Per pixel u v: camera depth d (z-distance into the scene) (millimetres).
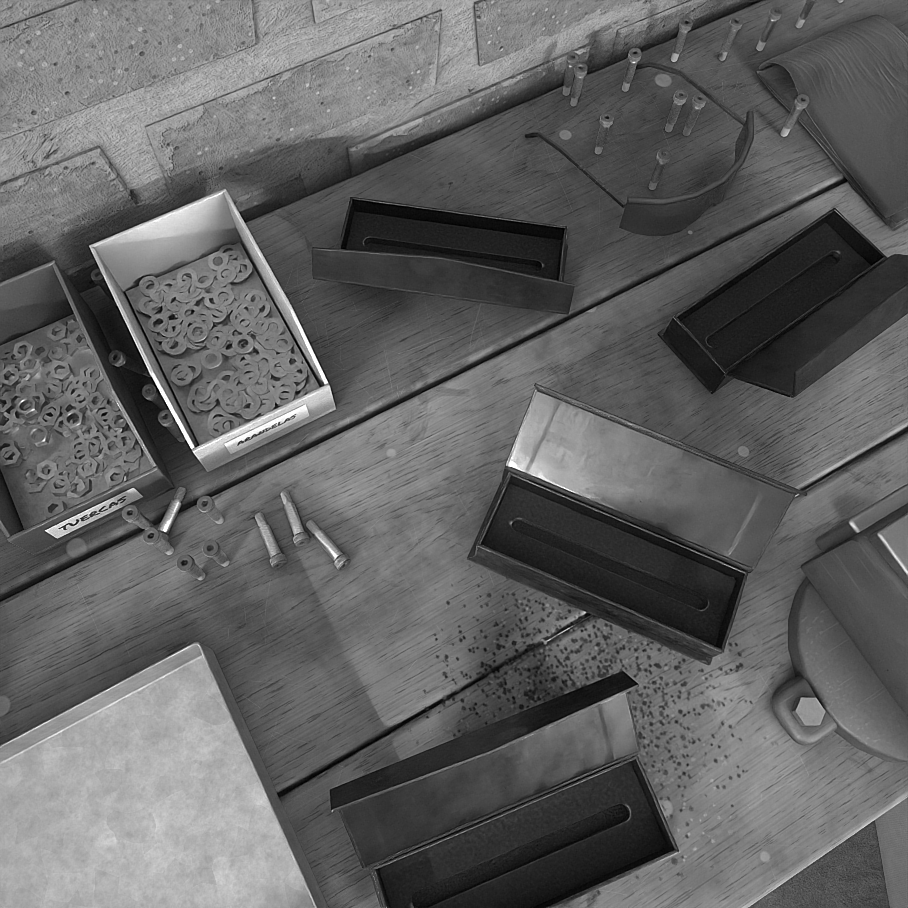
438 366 643
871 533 494
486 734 464
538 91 759
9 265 622
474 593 580
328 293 664
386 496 604
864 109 737
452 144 721
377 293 665
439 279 568
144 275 639
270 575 581
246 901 507
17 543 552
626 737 504
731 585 569
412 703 552
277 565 578
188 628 566
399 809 477
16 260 621
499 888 499
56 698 548
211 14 526
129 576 578
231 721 544
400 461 614
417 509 601
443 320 658
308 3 560
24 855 513
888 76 752
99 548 593
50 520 549
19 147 542
